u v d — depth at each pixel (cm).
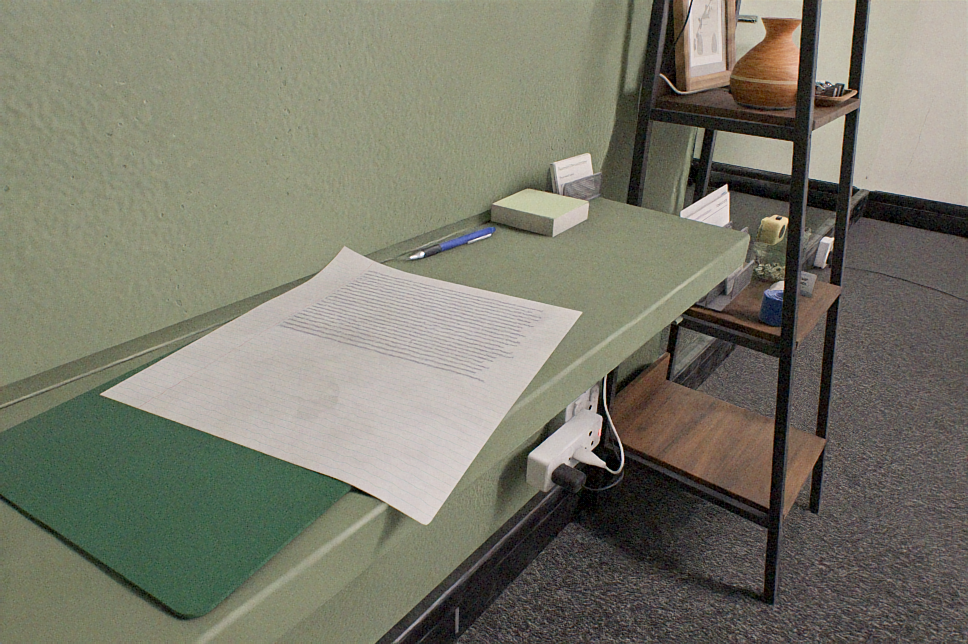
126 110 49.7
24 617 31.6
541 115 92.6
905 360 209.0
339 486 39.8
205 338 55.2
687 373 176.6
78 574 33.9
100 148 49.1
